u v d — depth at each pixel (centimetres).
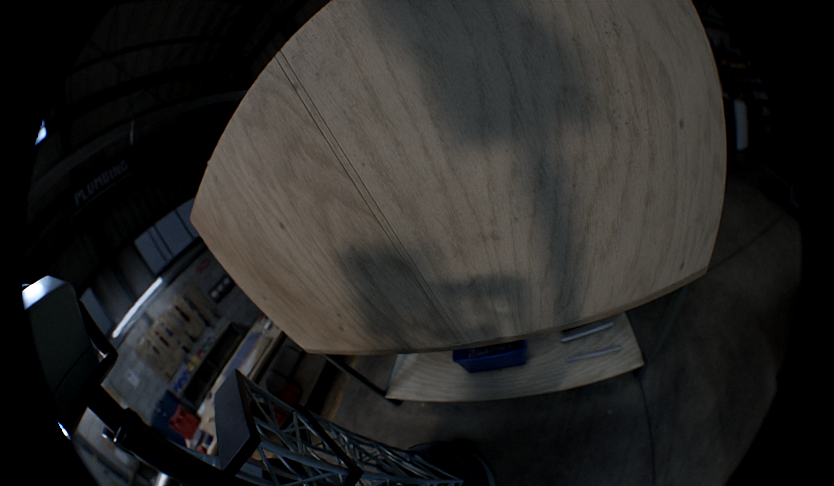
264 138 39.2
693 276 29.4
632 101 19.0
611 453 48.9
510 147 31.5
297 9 178.2
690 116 13.1
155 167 253.4
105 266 132.5
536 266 43.4
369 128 34.8
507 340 60.3
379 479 35.6
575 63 19.7
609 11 10.5
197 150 351.1
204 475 9.0
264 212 52.5
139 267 212.1
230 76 256.0
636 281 37.8
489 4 17.8
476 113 29.7
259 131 38.3
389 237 47.9
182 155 320.2
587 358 87.8
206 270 349.1
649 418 47.3
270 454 116.1
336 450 35.9
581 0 11.7
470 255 45.9
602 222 33.5
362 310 67.0
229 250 69.6
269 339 154.8
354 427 141.5
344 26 23.6
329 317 75.3
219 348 326.0
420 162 36.8
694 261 27.6
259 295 83.1
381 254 51.3
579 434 69.6
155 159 249.7
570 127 26.4
